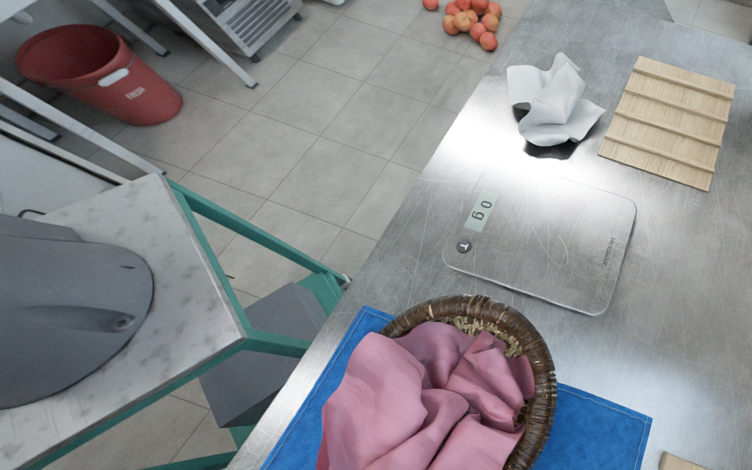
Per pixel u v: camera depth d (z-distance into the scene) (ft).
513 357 1.438
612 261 1.604
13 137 3.928
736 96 2.084
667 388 1.471
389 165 5.208
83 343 1.847
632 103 2.011
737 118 2.023
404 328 1.228
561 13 2.279
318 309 3.591
